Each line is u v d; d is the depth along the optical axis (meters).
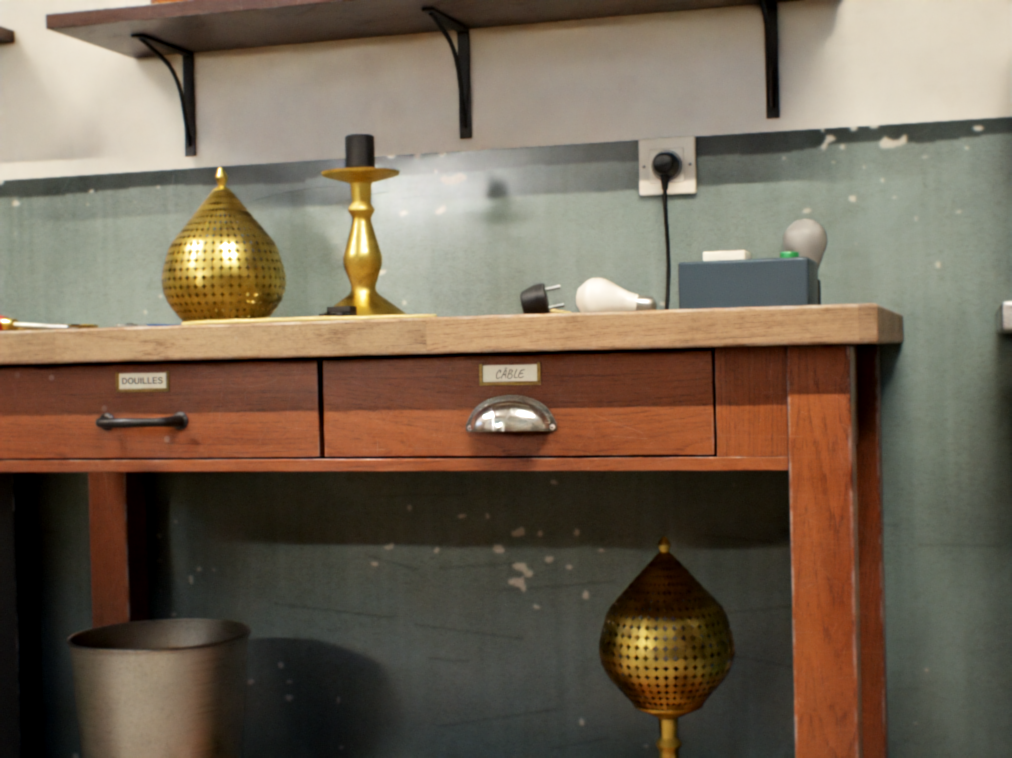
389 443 1.764
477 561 2.331
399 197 2.357
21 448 1.898
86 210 2.507
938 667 2.146
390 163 2.360
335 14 2.198
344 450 1.779
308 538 2.407
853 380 1.653
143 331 1.809
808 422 1.626
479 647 2.332
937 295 2.139
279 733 2.426
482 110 2.318
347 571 2.390
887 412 2.160
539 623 2.305
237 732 2.126
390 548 2.370
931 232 2.139
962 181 2.127
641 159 2.242
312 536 2.406
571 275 2.283
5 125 2.547
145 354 1.808
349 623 2.391
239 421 1.816
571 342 1.665
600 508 2.277
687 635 1.872
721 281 1.806
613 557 2.272
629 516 2.265
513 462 1.723
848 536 1.616
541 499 2.302
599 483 2.276
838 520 1.619
